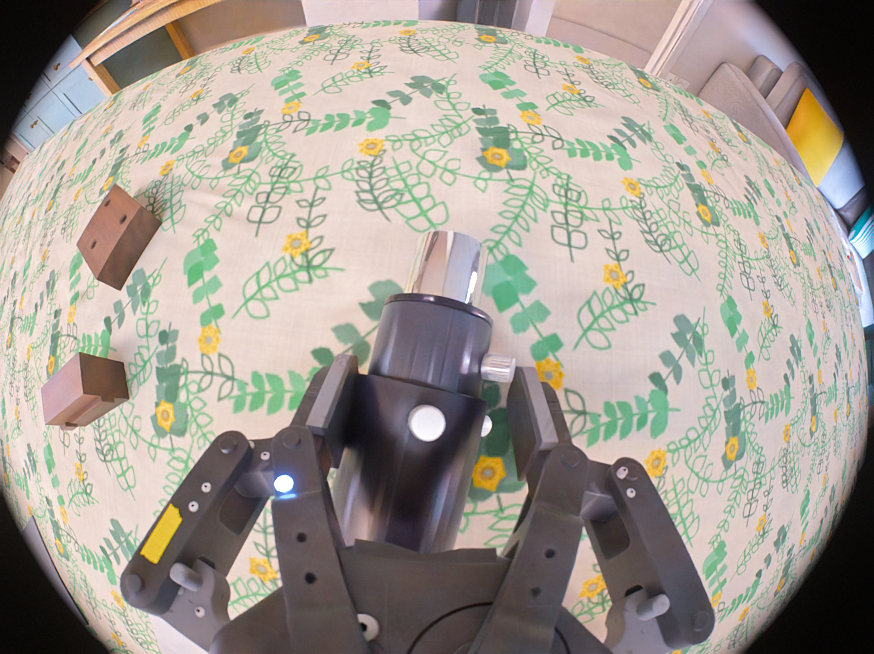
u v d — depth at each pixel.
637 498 0.062
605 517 0.072
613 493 0.067
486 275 0.161
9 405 0.121
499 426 0.143
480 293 0.125
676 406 0.145
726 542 0.118
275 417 0.141
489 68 0.210
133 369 0.143
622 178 0.183
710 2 0.391
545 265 0.163
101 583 0.094
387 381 0.099
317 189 0.173
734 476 0.131
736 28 0.422
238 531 0.066
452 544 0.096
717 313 0.160
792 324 0.161
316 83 0.202
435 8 0.366
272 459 0.070
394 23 0.233
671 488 0.132
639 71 0.233
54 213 0.179
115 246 0.137
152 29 0.411
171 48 0.810
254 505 0.075
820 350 0.155
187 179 0.178
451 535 0.094
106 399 0.117
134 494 0.123
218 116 0.196
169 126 0.198
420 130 0.186
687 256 0.170
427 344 0.103
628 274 0.164
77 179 0.190
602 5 1.232
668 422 0.142
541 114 0.196
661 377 0.149
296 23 0.902
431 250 0.121
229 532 0.061
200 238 0.165
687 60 0.716
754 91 0.504
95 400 0.112
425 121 0.189
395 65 0.208
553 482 0.069
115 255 0.140
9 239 0.176
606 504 0.070
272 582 0.117
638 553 0.051
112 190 0.149
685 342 0.154
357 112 0.191
